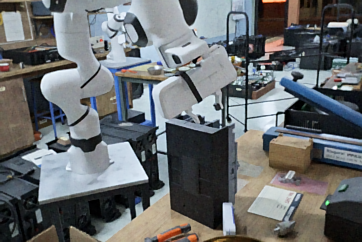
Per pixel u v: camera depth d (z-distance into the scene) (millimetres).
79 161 1328
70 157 1342
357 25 9009
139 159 2577
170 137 896
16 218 1748
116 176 1304
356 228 778
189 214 930
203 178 859
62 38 1165
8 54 3833
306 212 933
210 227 888
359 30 8492
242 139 1430
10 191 1896
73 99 1240
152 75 2867
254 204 976
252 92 5055
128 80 3029
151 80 2882
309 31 8813
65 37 1160
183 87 770
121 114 3309
